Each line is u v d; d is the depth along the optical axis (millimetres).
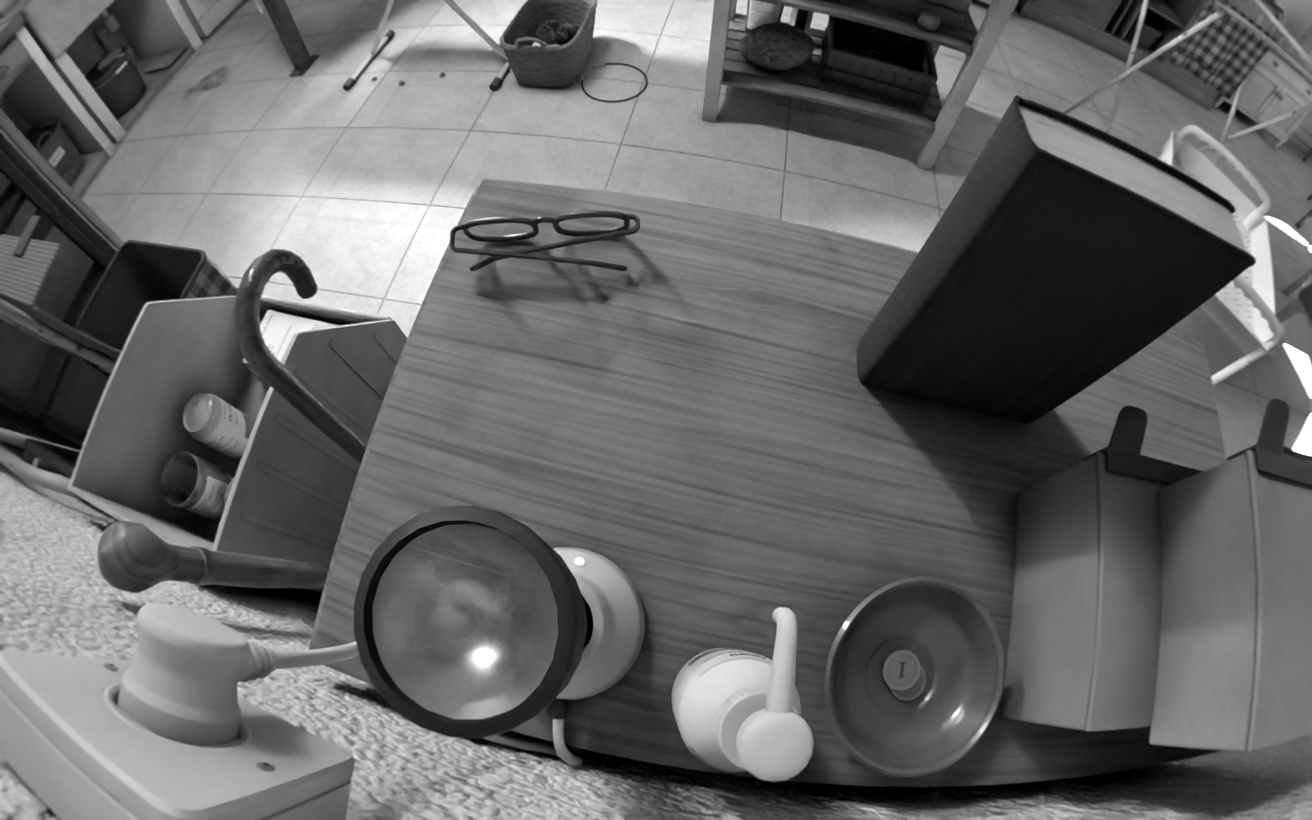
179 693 99
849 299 404
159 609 111
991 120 1760
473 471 350
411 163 1600
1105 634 223
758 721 168
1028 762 272
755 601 321
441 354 383
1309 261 1662
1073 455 357
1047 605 278
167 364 583
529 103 1704
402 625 134
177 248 704
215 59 1987
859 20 1224
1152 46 2079
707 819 234
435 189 1552
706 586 325
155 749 82
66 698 76
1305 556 160
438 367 379
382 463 351
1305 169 2068
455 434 360
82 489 451
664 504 344
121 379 505
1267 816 126
